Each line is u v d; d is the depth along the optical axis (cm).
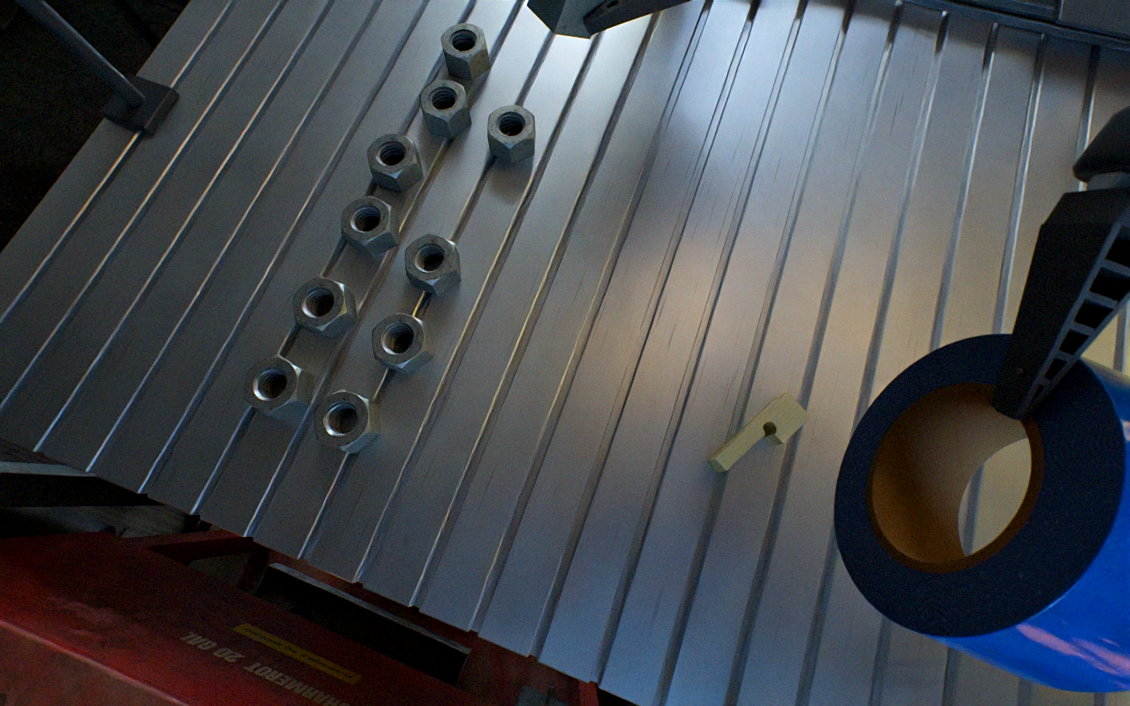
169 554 84.0
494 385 51.9
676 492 48.9
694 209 57.4
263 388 50.0
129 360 52.9
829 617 45.8
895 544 23.6
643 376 52.1
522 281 55.1
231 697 48.4
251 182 58.7
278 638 63.0
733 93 61.9
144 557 71.2
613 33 64.5
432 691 65.5
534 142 58.8
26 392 52.0
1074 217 18.7
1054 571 17.0
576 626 45.7
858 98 61.6
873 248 56.0
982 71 64.0
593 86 62.3
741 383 51.9
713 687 44.3
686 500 48.7
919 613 20.8
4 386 52.2
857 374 52.1
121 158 59.8
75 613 52.3
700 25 66.3
